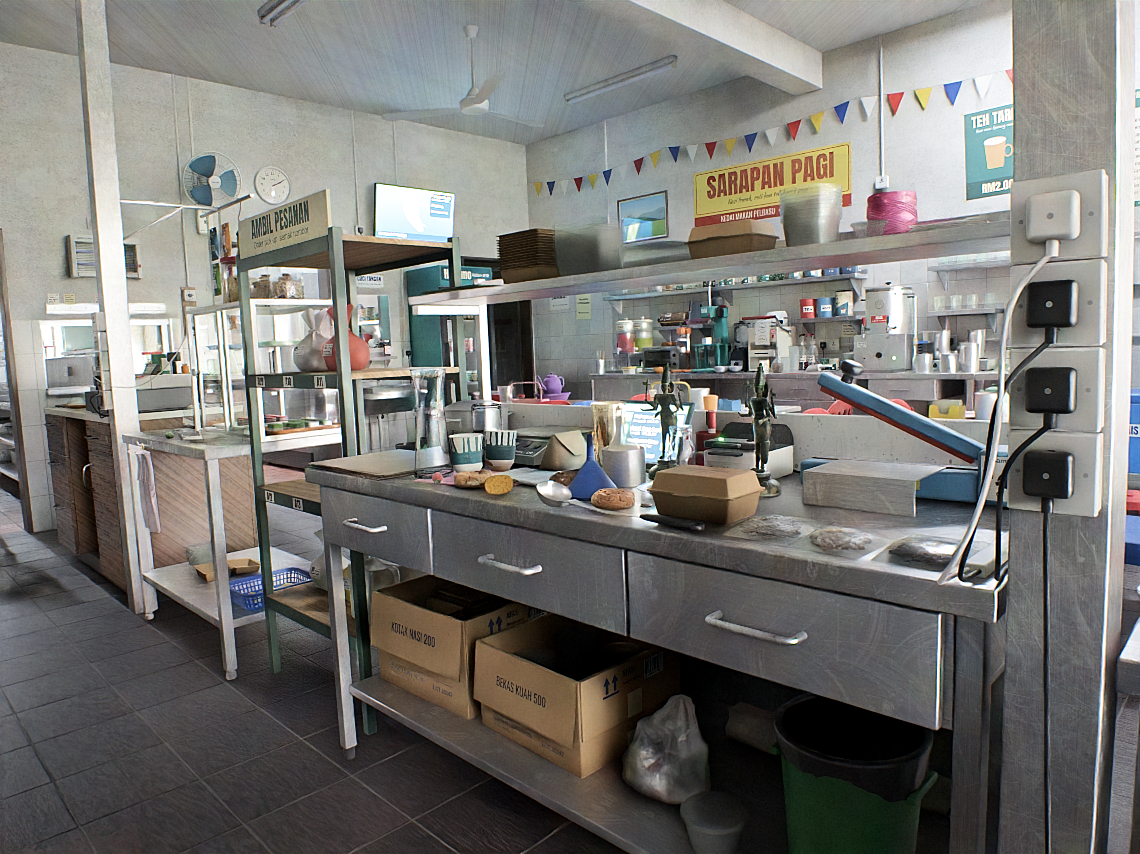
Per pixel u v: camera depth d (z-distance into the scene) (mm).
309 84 6218
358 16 4995
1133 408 4264
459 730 1860
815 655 1055
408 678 2076
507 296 2091
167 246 5864
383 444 7318
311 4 4784
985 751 942
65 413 4078
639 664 1732
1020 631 858
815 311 6110
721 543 1140
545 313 8475
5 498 6766
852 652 1015
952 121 5346
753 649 1126
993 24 5092
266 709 2492
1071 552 814
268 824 1865
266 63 5718
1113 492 789
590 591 1357
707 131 6779
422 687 2034
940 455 1494
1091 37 753
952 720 954
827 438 1660
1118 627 856
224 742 2280
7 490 7209
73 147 5376
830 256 1367
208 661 2909
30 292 5233
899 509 1260
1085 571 806
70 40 5086
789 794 1269
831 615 1032
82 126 5409
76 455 4232
